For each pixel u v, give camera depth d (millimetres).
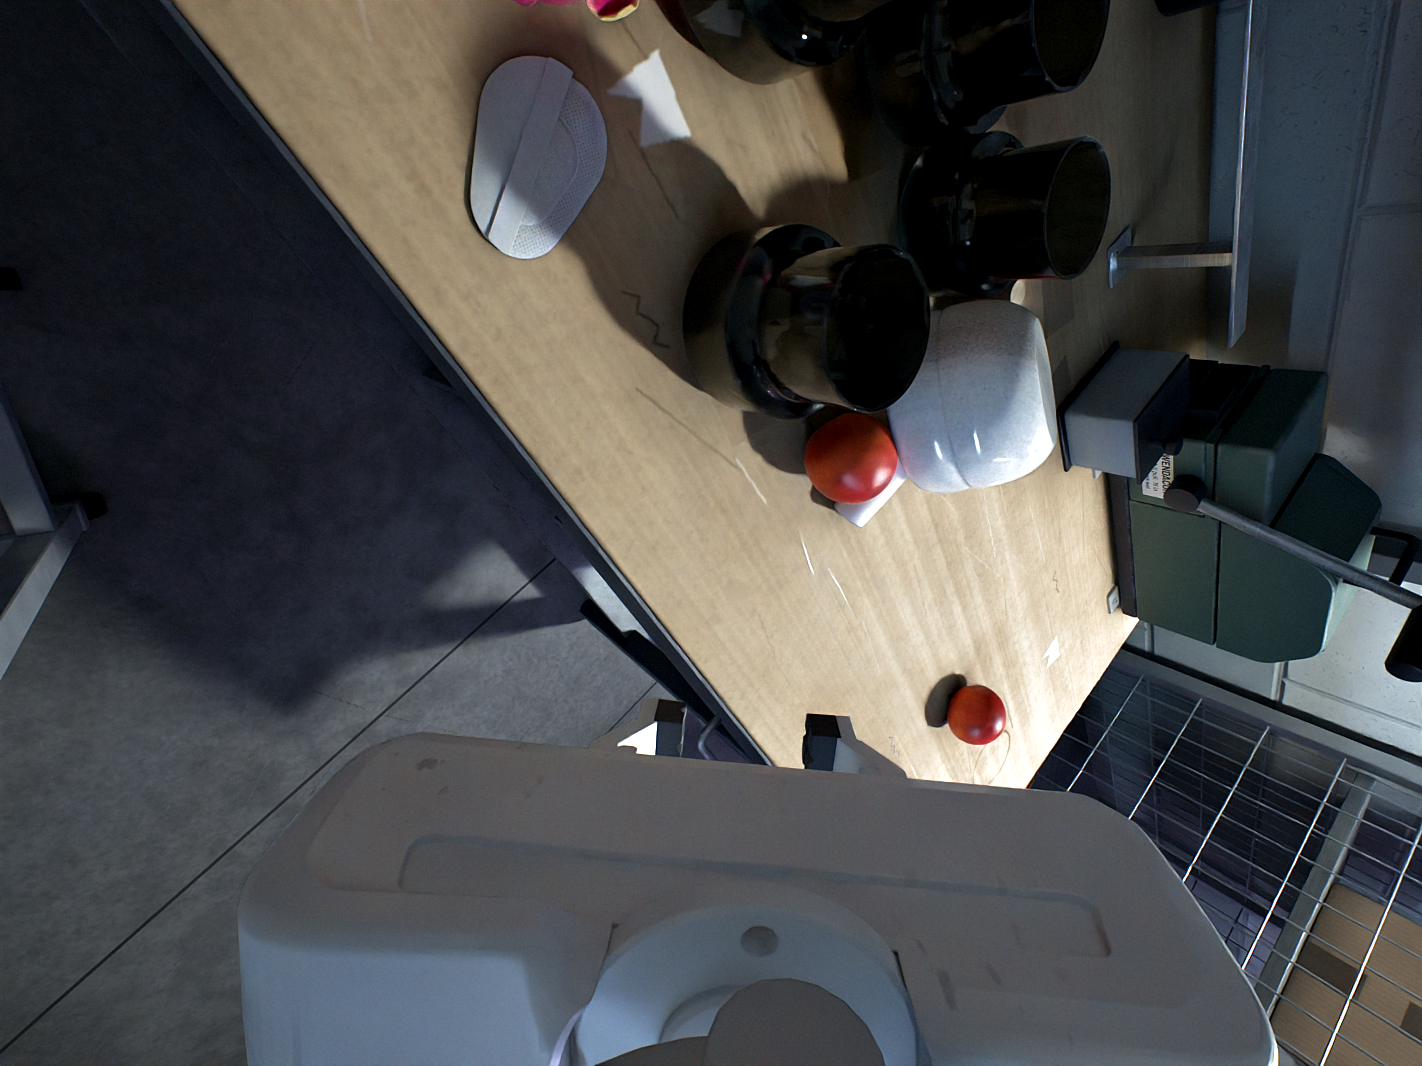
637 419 341
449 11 245
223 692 1043
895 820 155
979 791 169
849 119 372
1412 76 541
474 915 106
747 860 138
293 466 1018
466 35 250
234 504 985
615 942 114
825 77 355
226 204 890
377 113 240
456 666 1272
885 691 561
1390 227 613
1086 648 827
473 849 137
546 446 315
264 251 927
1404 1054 892
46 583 652
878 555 501
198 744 1042
